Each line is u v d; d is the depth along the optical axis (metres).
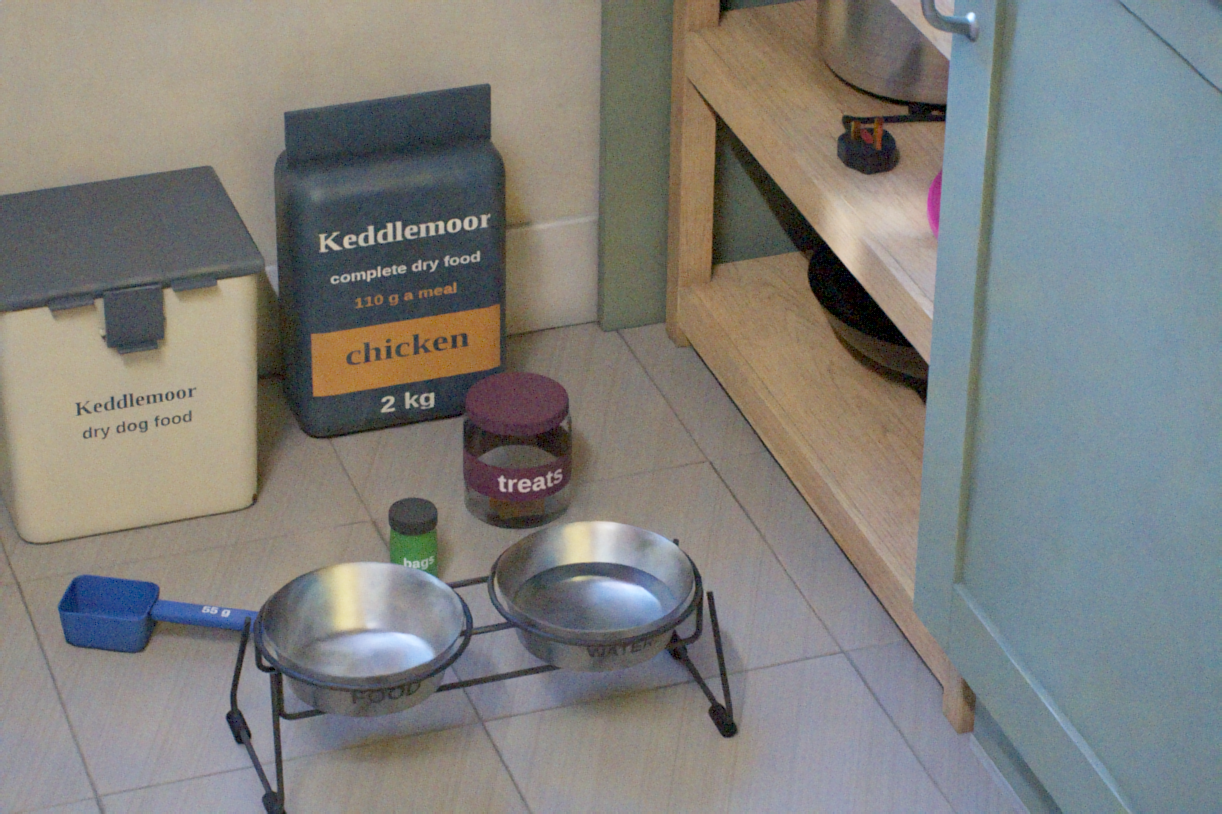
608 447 3.409
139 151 3.364
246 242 3.192
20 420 3.177
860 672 3.096
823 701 3.060
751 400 3.385
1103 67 2.426
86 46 3.293
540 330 3.598
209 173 3.305
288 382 3.413
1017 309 2.629
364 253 3.313
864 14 3.216
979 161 2.631
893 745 3.007
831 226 3.111
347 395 3.384
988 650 2.767
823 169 3.151
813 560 3.245
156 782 2.952
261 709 3.041
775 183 3.576
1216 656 2.407
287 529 3.282
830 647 3.128
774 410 3.336
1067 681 2.651
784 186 3.207
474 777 2.962
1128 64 2.389
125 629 3.089
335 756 2.985
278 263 3.369
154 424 3.222
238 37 3.340
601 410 3.468
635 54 3.448
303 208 3.275
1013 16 2.552
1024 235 2.595
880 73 3.232
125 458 3.231
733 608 3.178
